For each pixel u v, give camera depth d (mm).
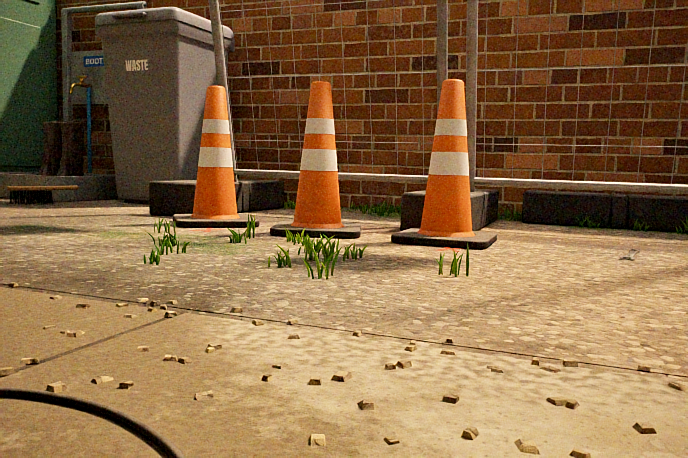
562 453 456
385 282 1116
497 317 876
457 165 1693
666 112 2521
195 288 1013
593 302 998
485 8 2748
